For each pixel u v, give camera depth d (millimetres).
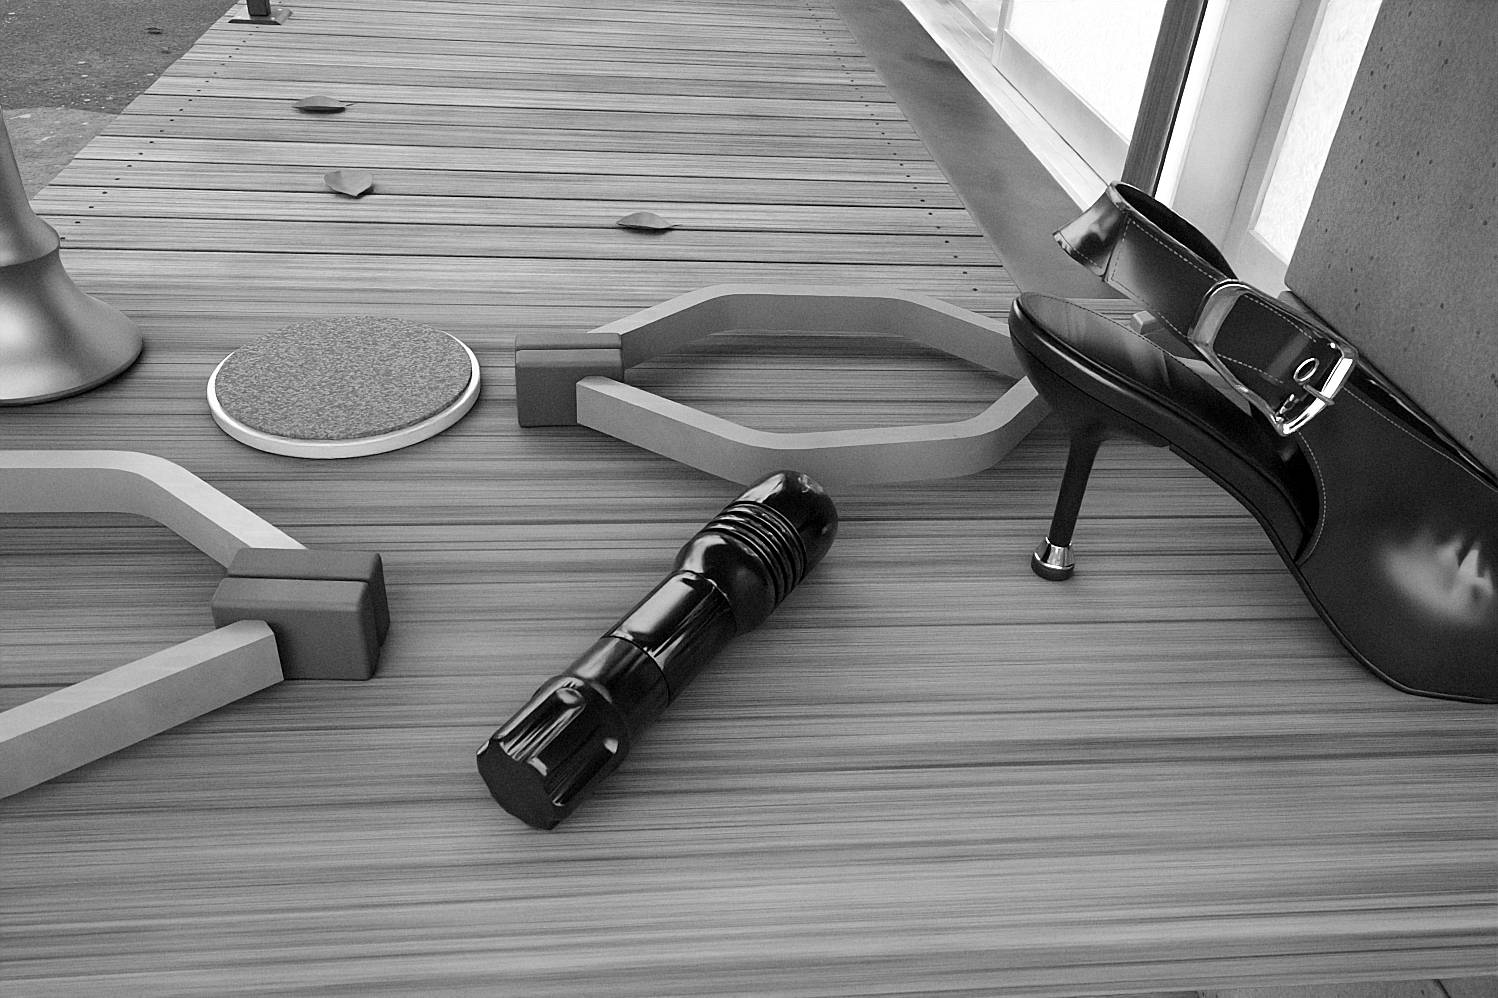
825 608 373
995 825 307
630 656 310
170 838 287
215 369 457
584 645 352
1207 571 402
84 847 284
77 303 452
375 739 317
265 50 2145
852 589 382
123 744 302
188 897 274
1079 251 322
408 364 465
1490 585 341
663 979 272
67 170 1623
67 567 367
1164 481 447
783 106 2072
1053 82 2057
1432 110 497
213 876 279
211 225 1507
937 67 2345
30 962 259
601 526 401
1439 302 493
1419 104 505
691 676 324
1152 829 309
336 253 1467
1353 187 549
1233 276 357
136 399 448
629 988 273
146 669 302
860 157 1879
